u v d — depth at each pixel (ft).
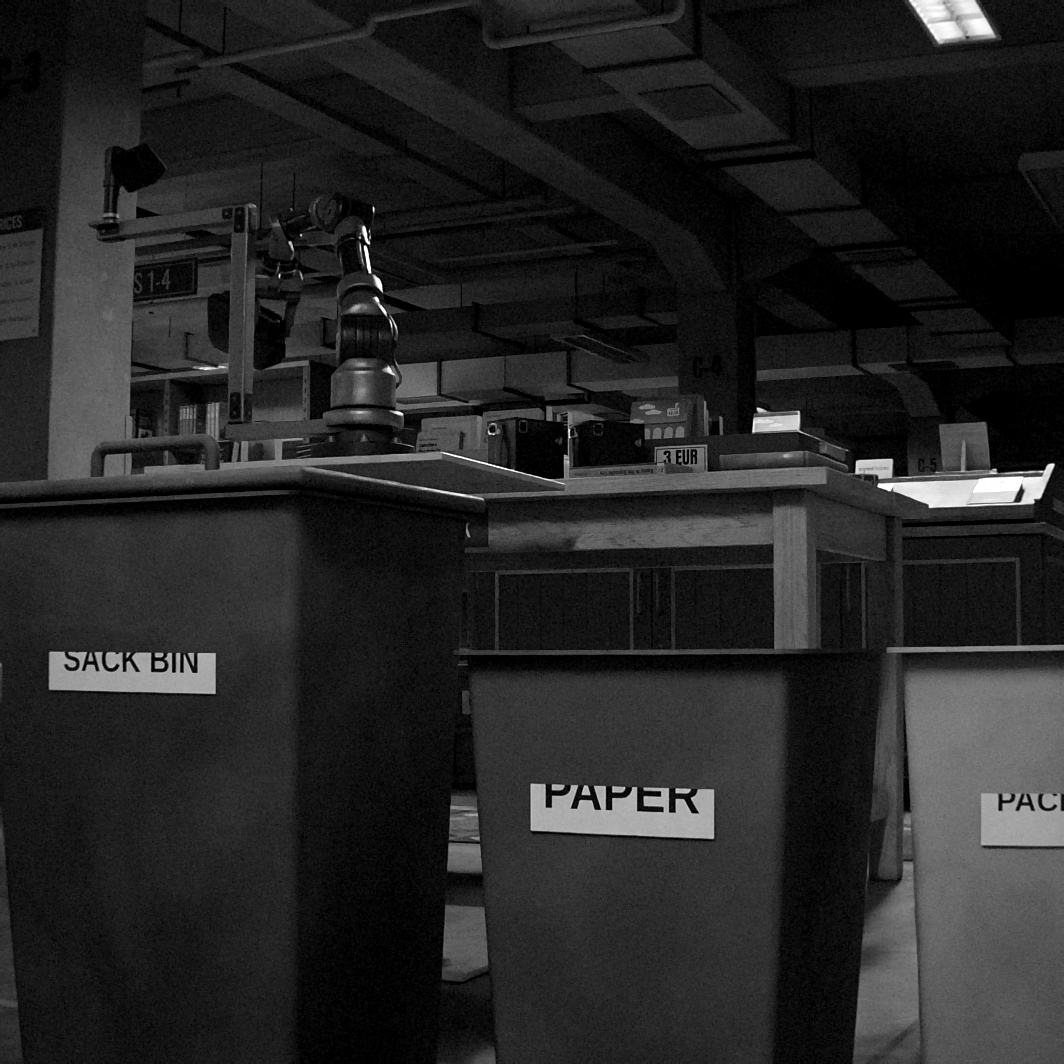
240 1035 5.150
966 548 16.485
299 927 5.122
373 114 28.034
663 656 4.778
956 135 31.562
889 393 56.183
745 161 26.346
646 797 4.791
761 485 9.558
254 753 5.146
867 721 5.259
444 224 32.814
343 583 5.350
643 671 4.805
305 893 5.153
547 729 4.940
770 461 9.783
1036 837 4.333
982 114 30.228
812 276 42.078
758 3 25.124
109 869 5.370
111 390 17.790
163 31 22.703
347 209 9.936
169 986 5.265
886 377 52.201
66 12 17.224
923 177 34.519
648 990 4.777
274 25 22.530
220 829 5.192
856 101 29.711
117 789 5.361
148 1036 5.297
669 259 35.534
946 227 34.532
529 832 4.960
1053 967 4.309
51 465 16.882
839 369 44.858
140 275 30.487
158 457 32.355
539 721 4.952
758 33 25.320
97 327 17.601
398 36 23.792
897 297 36.764
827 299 43.229
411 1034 5.737
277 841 5.105
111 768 5.373
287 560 5.117
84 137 17.436
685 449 10.943
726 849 4.679
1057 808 4.318
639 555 12.333
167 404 31.128
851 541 10.707
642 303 38.903
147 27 22.390
